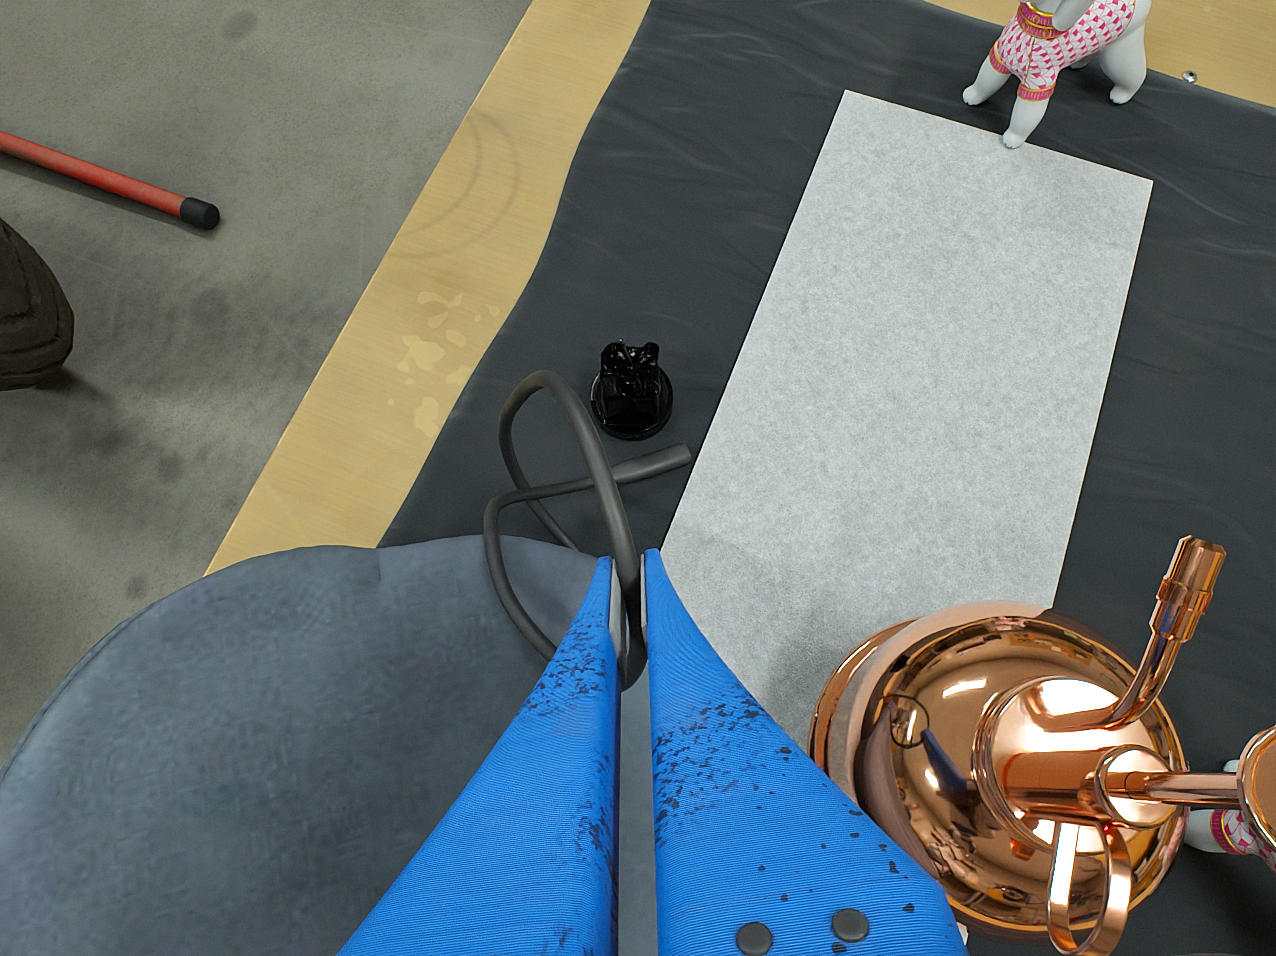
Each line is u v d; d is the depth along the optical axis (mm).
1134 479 377
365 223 1103
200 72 1198
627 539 196
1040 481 374
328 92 1177
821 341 400
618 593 195
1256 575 361
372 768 256
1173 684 347
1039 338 397
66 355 874
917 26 465
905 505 372
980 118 444
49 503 988
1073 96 446
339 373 406
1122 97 437
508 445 324
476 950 108
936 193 425
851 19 467
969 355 395
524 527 377
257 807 246
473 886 118
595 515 378
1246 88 447
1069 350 395
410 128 1152
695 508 375
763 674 350
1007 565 362
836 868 110
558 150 446
